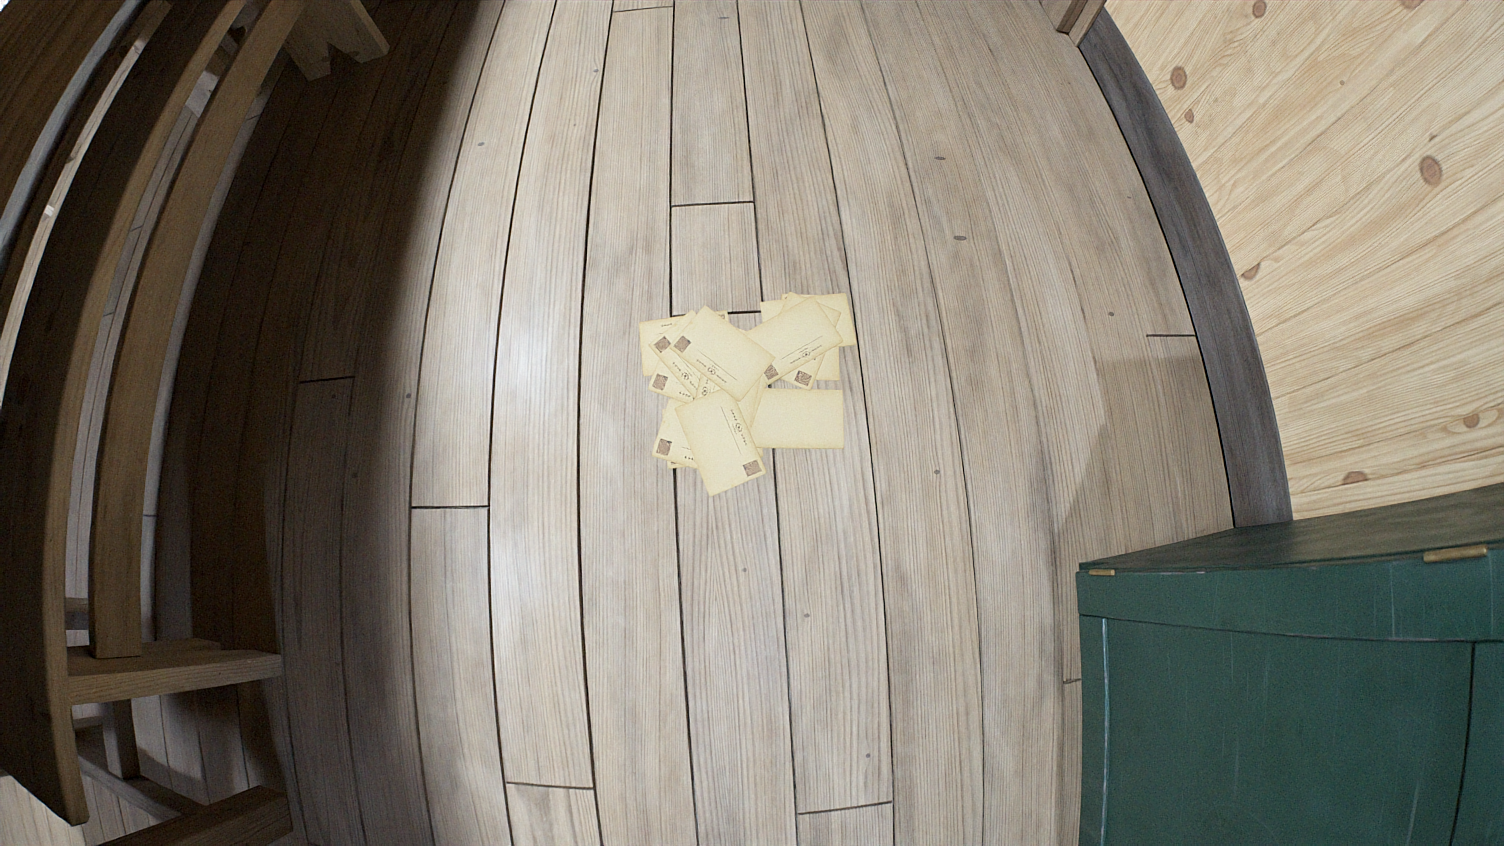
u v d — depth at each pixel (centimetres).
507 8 104.1
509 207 88.7
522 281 84.9
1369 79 37.0
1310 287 57.0
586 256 86.9
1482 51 18.1
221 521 73.0
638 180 90.1
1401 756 16.6
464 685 69.0
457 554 73.8
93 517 42.5
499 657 70.3
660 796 65.9
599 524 75.6
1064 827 63.8
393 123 94.8
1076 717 68.6
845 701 69.9
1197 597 42.1
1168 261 89.4
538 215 88.1
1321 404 56.7
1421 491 38.2
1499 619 11.5
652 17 102.1
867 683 70.6
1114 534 75.9
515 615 71.9
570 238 87.0
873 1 105.1
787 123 93.9
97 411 77.2
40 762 21.4
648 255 86.3
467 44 100.9
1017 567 74.7
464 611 71.8
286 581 71.2
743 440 78.8
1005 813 65.0
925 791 66.3
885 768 67.3
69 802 21.5
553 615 72.1
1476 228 26.6
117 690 35.4
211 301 84.2
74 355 34.5
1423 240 35.3
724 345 82.3
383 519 74.7
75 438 34.6
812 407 80.3
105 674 34.3
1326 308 54.3
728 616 72.8
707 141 92.4
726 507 76.6
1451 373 33.3
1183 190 82.9
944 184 91.3
